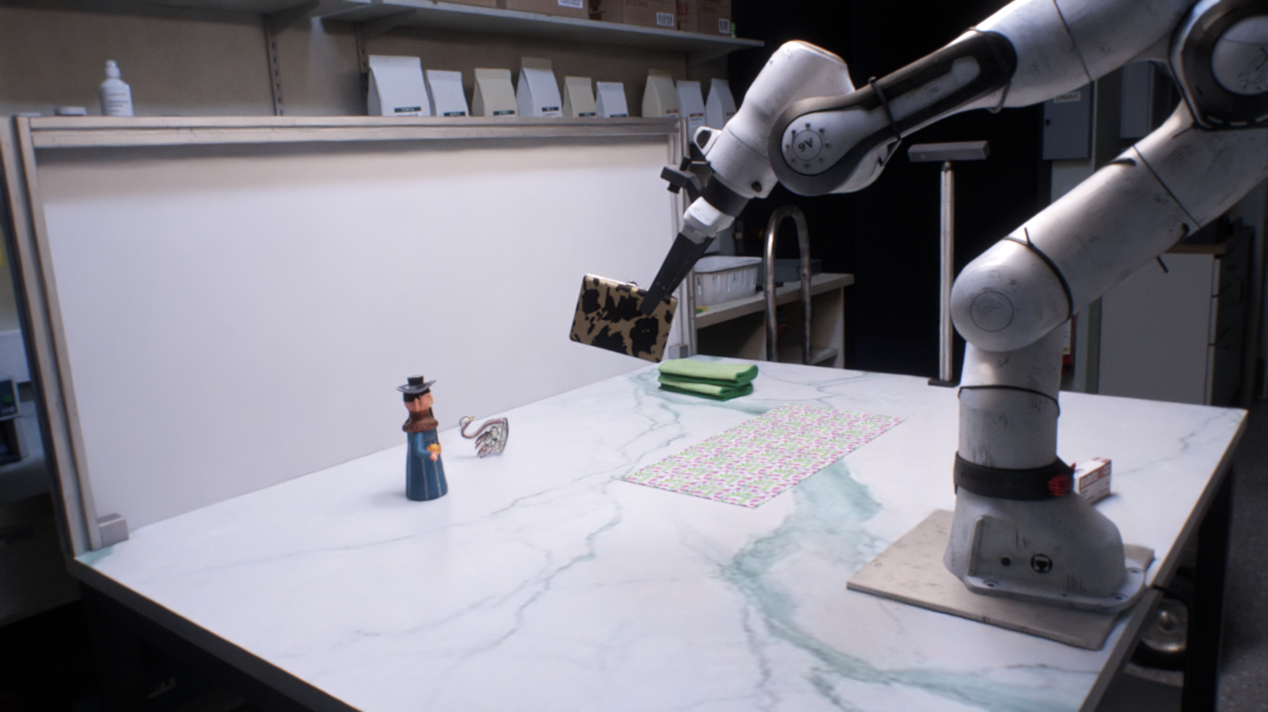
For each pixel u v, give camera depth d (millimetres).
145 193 1436
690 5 3251
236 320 1567
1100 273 993
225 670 1135
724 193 1135
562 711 914
